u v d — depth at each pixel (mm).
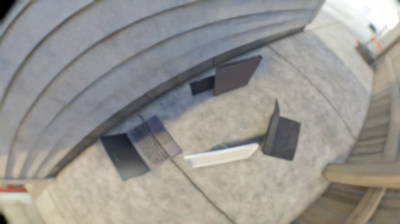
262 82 716
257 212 496
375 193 171
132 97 522
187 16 322
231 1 331
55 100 250
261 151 595
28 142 214
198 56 554
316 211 404
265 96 688
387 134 322
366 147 453
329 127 629
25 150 207
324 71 770
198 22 365
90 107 391
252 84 711
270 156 588
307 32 947
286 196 517
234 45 618
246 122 642
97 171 551
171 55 450
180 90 698
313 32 963
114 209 485
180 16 310
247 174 563
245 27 514
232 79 565
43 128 259
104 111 471
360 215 156
